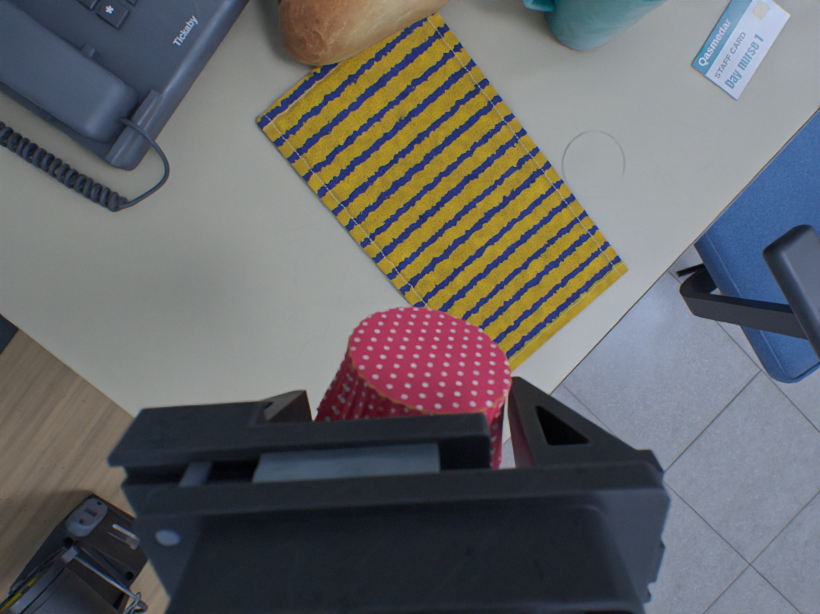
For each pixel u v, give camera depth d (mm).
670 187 447
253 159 403
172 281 406
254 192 406
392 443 110
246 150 401
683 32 432
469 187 422
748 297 783
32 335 399
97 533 526
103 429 560
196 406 125
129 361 410
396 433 111
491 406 148
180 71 362
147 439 116
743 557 1378
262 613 82
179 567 105
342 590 85
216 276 410
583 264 442
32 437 552
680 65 435
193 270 407
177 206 400
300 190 410
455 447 111
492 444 160
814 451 1363
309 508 96
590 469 98
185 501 99
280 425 116
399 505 95
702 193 451
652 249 452
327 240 417
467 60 410
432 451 109
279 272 416
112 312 404
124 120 348
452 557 88
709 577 1372
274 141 399
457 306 433
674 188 448
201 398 420
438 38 405
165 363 413
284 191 408
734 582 1383
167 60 359
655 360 1276
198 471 112
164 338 411
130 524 566
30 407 548
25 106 358
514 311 440
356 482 100
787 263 548
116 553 520
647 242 451
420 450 109
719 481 1340
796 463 1361
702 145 446
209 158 399
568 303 445
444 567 87
